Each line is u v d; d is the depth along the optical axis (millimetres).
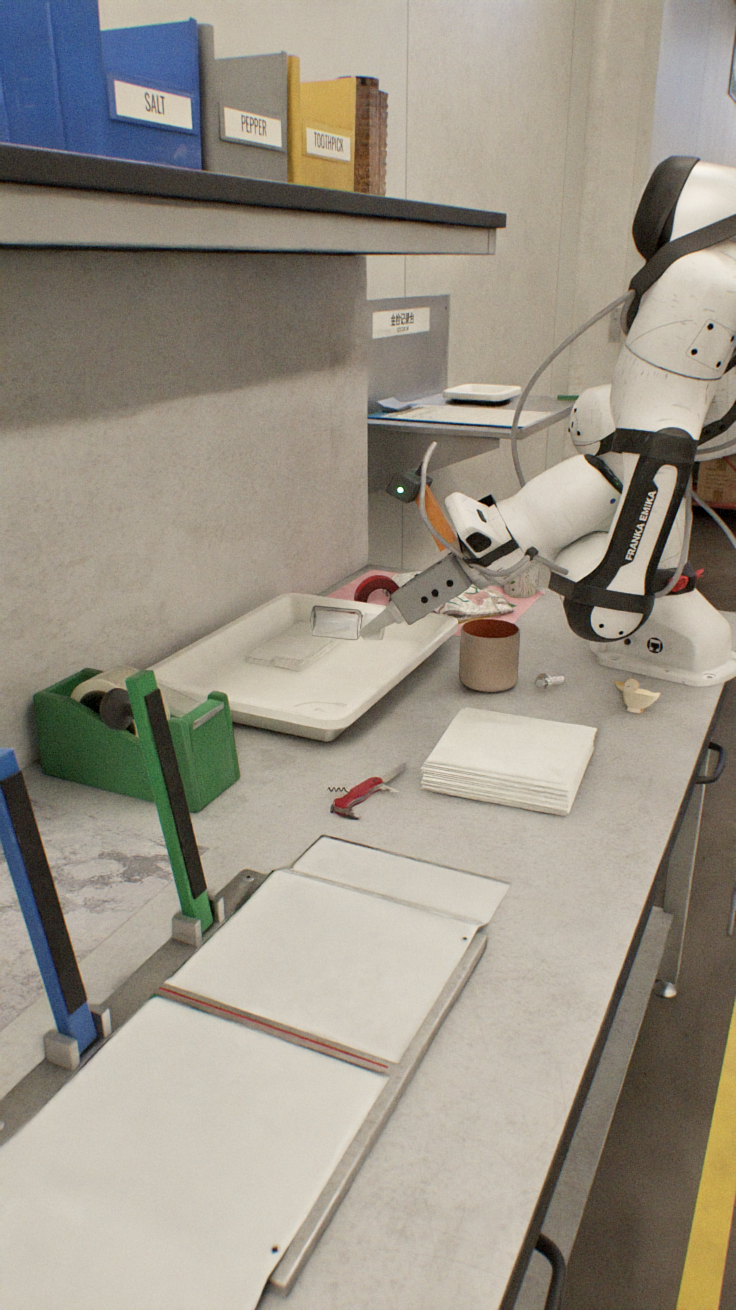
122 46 917
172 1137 639
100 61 783
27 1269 568
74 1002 693
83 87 789
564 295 3211
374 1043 716
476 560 1152
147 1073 690
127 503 1223
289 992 766
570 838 995
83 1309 546
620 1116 1612
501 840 992
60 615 1146
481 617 1605
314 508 1666
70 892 908
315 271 1546
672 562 1384
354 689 1331
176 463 1300
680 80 4321
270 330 1455
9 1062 715
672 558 1382
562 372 3336
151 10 1277
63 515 1124
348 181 1175
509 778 1043
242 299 1378
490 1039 737
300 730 1193
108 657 1237
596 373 3400
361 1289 557
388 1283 560
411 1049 711
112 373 1161
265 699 1300
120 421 1187
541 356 3086
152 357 1222
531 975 803
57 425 1093
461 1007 769
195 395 1314
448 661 1439
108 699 779
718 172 1027
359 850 974
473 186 2361
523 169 2662
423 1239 586
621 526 1079
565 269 3174
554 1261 713
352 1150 630
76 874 934
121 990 769
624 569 1100
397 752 1170
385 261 2000
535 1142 651
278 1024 734
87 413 1134
